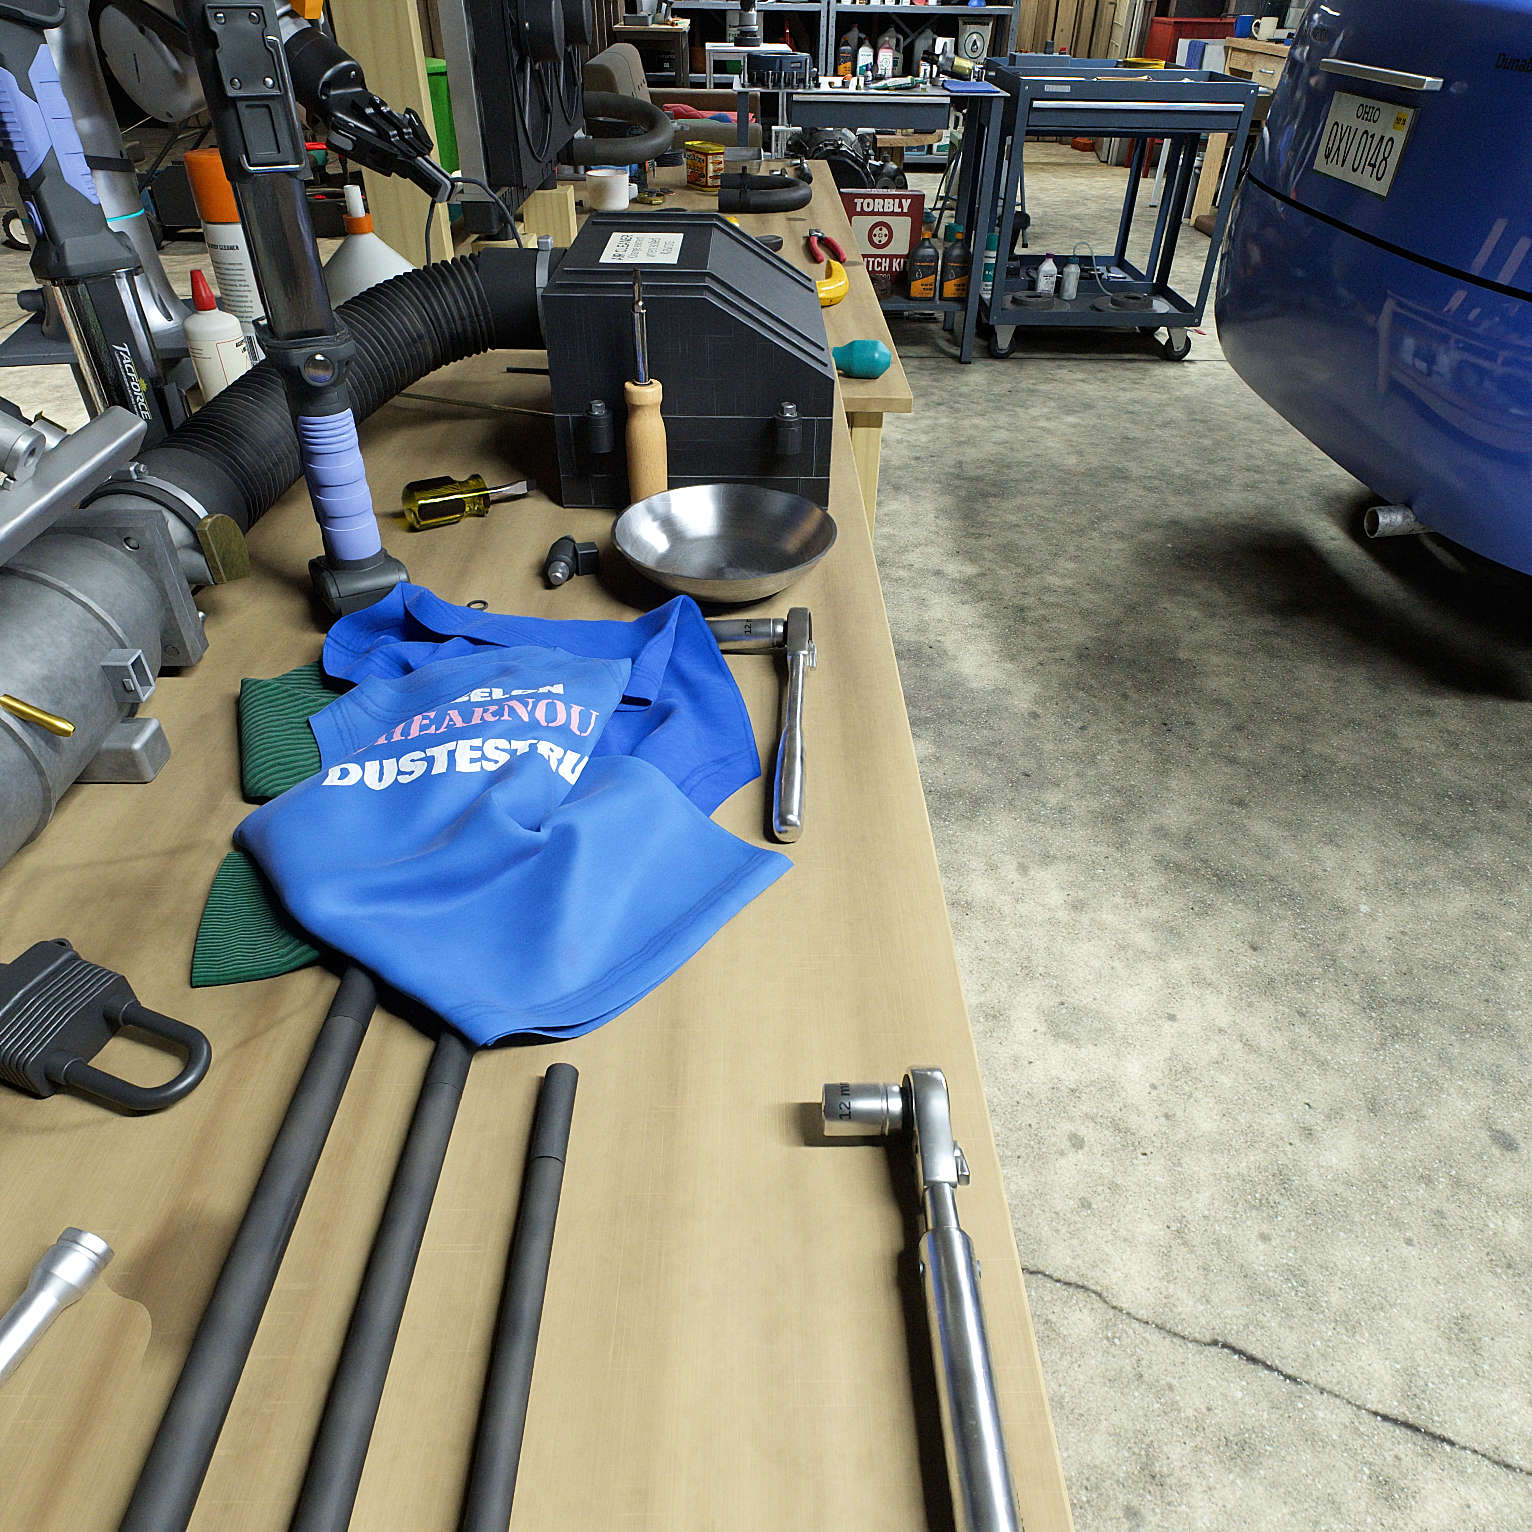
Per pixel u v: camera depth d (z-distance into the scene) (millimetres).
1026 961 1623
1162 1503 1056
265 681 606
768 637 660
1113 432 3445
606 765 547
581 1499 306
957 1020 446
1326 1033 1523
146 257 1223
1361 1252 1265
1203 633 2424
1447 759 2054
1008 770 2004
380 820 507
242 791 558
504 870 484
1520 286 1596
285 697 600
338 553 659
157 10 968
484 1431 310
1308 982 1599
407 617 665
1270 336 2244
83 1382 329
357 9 1211
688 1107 410
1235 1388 1142
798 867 519
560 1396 328
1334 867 1804
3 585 512
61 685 503
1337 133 2029
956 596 2545
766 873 506
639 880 502
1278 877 1782
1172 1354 1169
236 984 455
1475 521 1750
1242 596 2569
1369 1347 1178
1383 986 1595
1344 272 1957
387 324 821
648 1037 436
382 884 464
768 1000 453
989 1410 305
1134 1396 1134
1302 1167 1353
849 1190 384
